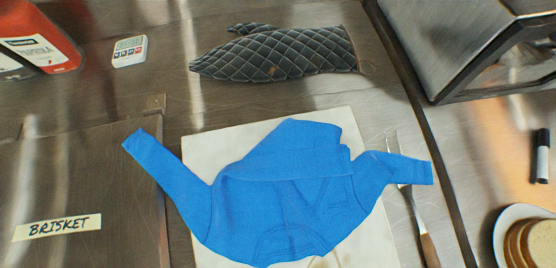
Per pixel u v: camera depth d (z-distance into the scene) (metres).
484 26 0.294
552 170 0.420
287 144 0.384
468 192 0.402
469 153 0.432
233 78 0.462
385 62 0.510
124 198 0.358
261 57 0.466
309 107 0.462
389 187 0.407
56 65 0.451
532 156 0.431
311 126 0.398
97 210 0.348
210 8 0.537
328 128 0.402
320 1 0.574
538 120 0.466
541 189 0.404
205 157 0.400
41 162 0.375
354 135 0.419
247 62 0.462
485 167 0.421
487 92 0.430
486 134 0.449
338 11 0.568
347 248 0.349
